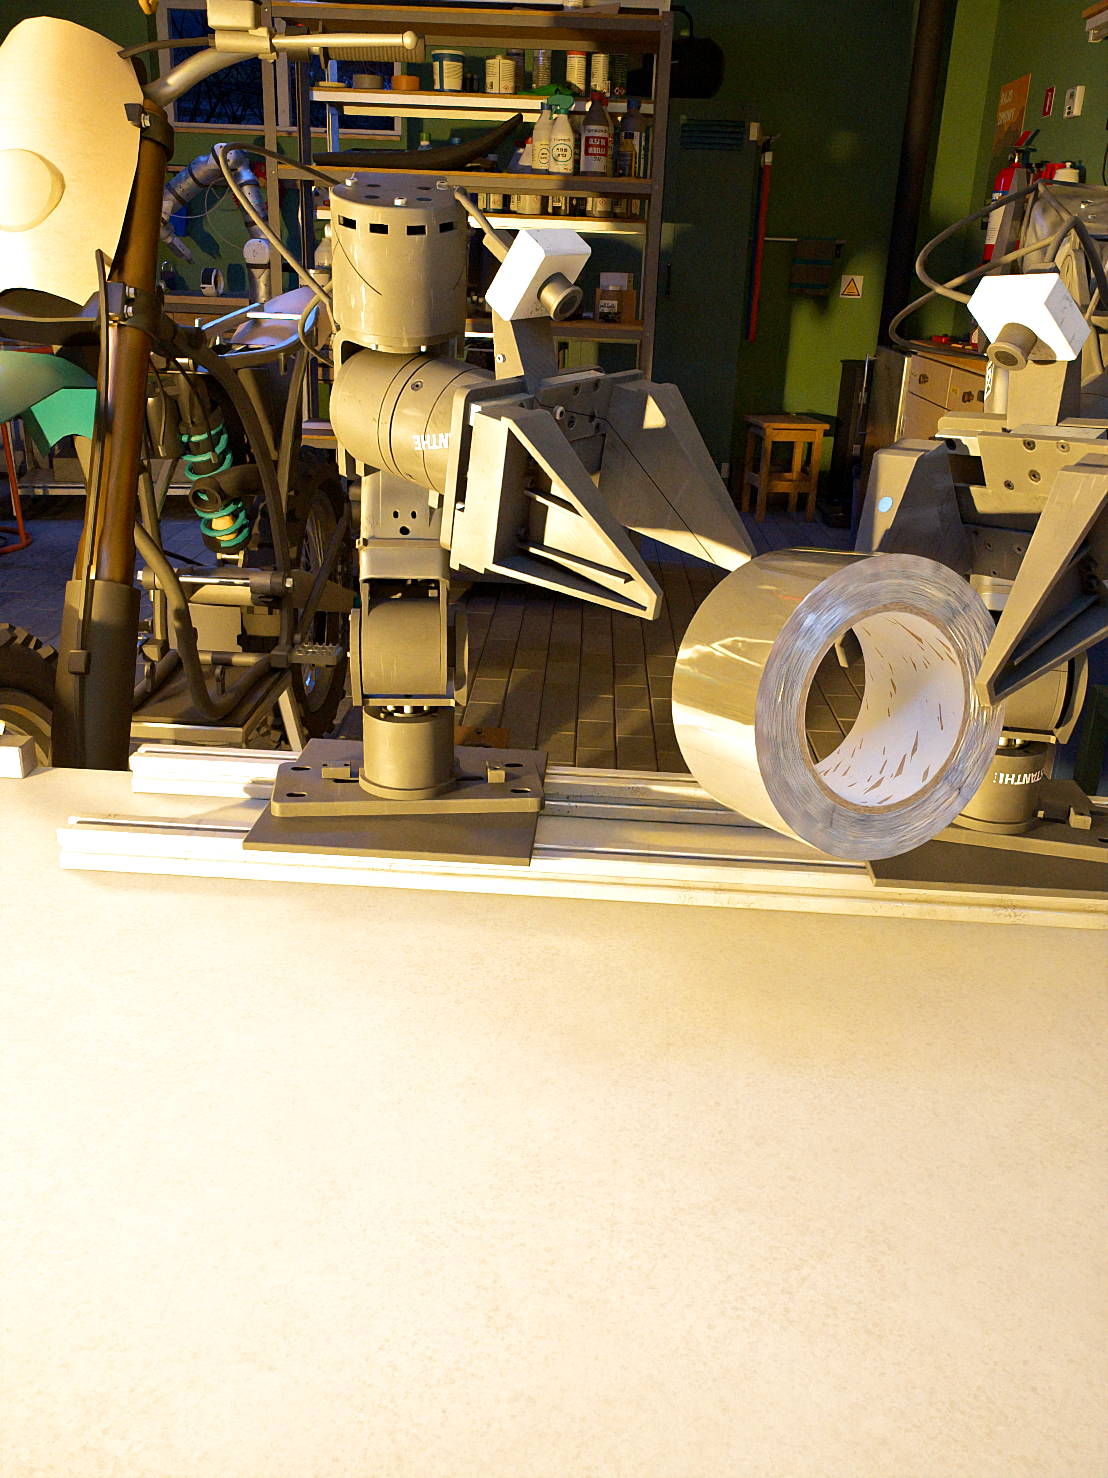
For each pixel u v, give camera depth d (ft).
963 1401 1.553
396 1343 1.602
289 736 7.318
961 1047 2.263
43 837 2.906
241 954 2.463
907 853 2.735
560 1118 2.033
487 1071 2.142
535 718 10.720
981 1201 1.889
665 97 11.914
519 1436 1.483
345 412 1.940
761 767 1.520
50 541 16.150
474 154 12.422
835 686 11.837
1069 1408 1.550
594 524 1.640
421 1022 2.270
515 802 2.849
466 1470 1.439
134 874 2.755
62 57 4.517
